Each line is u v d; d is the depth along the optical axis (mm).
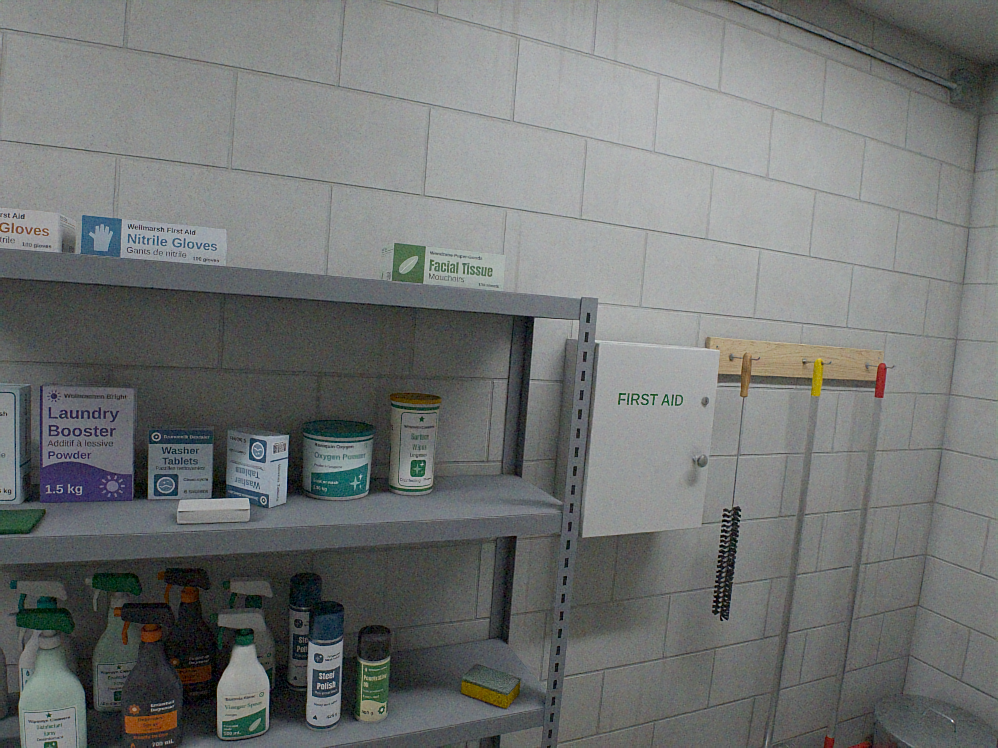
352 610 1442
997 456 2070
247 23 1226
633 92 1584
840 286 1946
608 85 1554
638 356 1491
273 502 1157
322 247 1332
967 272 2183
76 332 1170
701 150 1684
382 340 1404
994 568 2058
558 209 1537
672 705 1861
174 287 956
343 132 1323
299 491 1270
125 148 1168
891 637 2258
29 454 1084
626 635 1761
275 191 1283
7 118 1087
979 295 2143
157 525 1012
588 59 1525
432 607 1520
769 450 1899
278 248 1298
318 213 1321
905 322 2090
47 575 1190
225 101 1227
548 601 1647
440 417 1476
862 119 1913
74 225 1055
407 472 1298
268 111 1261
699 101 1665
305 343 1340
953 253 2159
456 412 1490
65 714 1003
